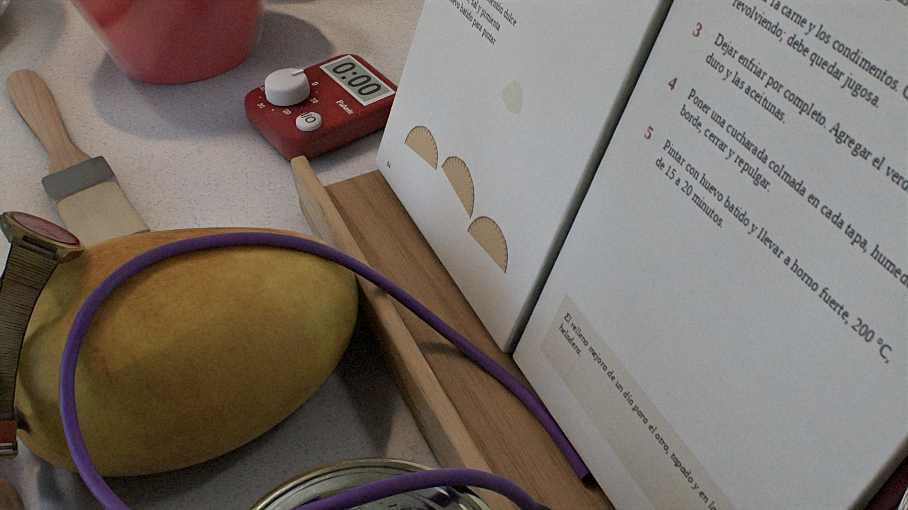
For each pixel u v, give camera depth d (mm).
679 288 304
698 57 295
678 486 306
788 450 268
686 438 302
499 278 386
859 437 248
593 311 341
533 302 373
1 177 519
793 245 265
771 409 273
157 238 363
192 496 365
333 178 506
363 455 377
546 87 357
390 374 406
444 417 346
